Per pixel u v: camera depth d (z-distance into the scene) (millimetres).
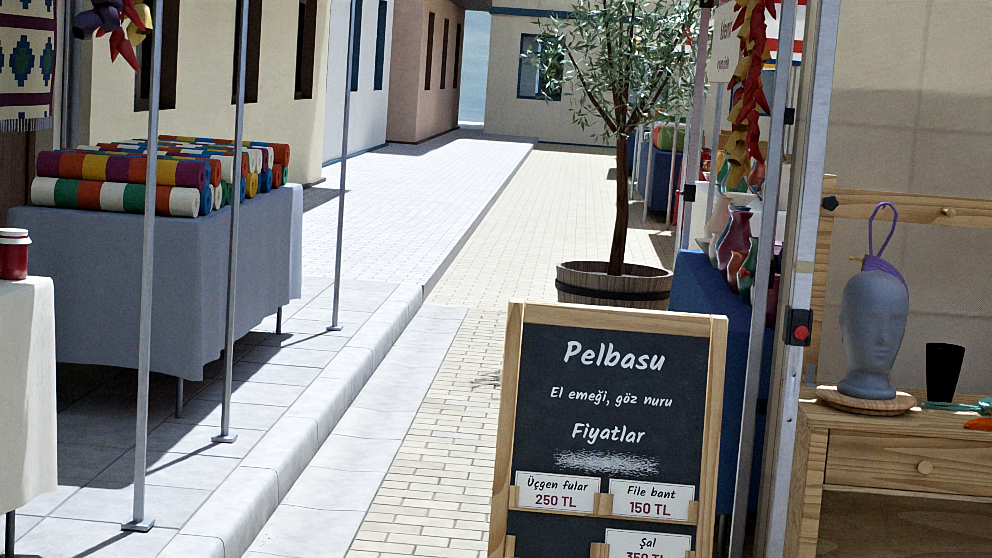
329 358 6873
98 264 5402
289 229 7043
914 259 3804
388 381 7051
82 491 4562
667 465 3437
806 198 3131
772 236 3802
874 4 3727
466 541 4727
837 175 3786
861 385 3384
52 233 5402
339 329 7583
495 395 6891
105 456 4969
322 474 5379
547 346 3474
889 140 3768
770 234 3802
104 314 5422
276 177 6933
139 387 4194
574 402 3460
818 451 3303
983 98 3741
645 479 3436
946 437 3270
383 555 4532
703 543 3414
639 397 3454
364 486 5260
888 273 3394
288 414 5740
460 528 4854
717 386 3446
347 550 4575
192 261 5381
